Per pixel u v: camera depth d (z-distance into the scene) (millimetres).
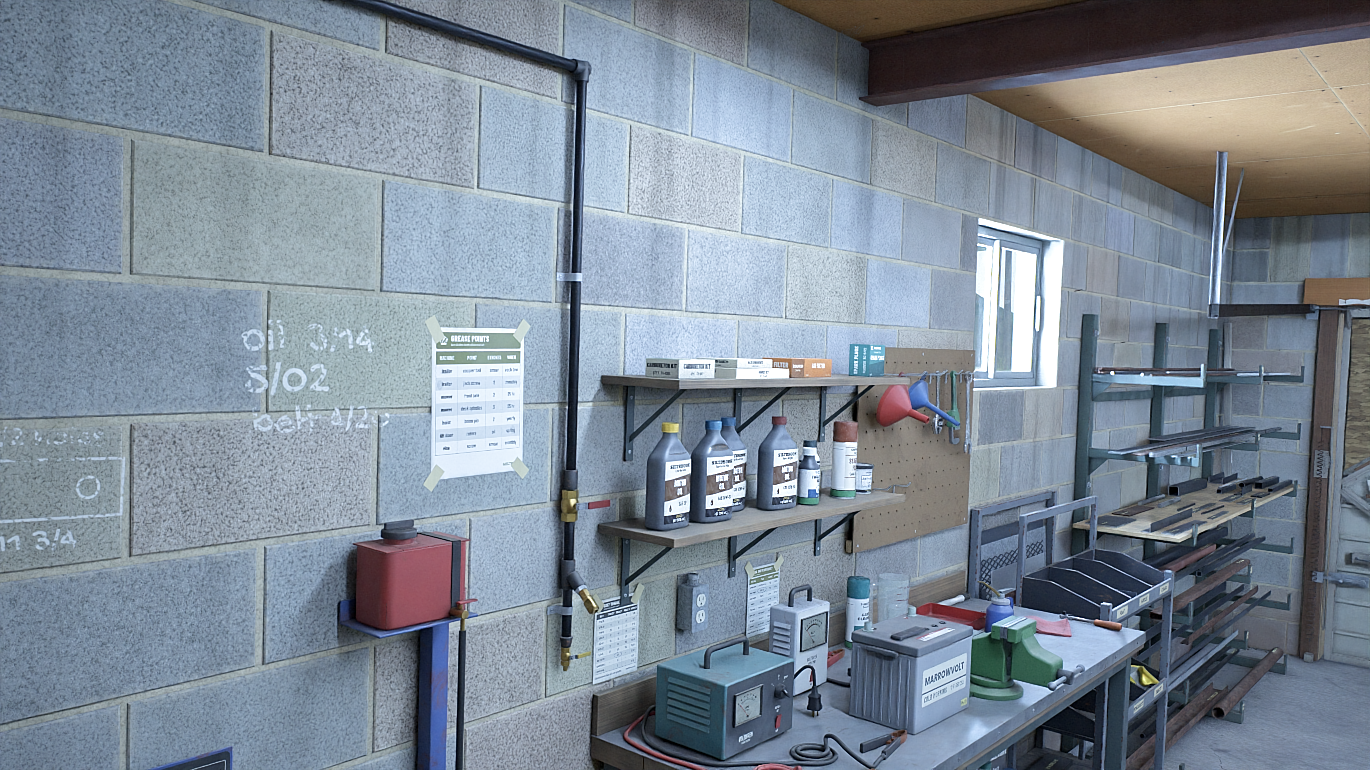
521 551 2044
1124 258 4761
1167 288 5306
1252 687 5511
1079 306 4346
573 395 2088
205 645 1569
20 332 1357
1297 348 6103
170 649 1529
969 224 3503
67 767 1429
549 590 2108
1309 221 6055
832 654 2794
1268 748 4651
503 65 1944
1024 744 4139
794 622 2471
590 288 2150
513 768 2058
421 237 1825
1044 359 4232
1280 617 6178
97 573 1445
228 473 1581
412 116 1797
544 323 2058
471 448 1934
